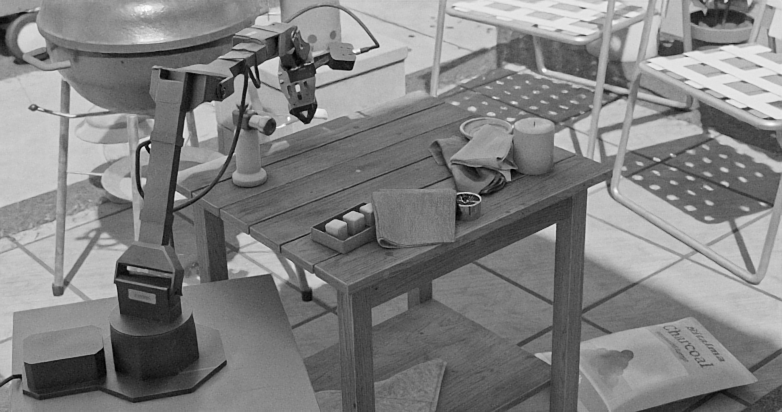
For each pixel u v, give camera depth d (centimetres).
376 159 224.3
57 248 301.8
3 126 406.9
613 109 406.6
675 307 295.3
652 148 378.1
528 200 207.9
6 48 477.2
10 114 416.2
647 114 402.1
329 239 194.0
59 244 301.3
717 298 298.5
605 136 387.2
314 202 209.4
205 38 257.4
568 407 238.9
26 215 348.1
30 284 313.3
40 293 309.2
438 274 203.2
